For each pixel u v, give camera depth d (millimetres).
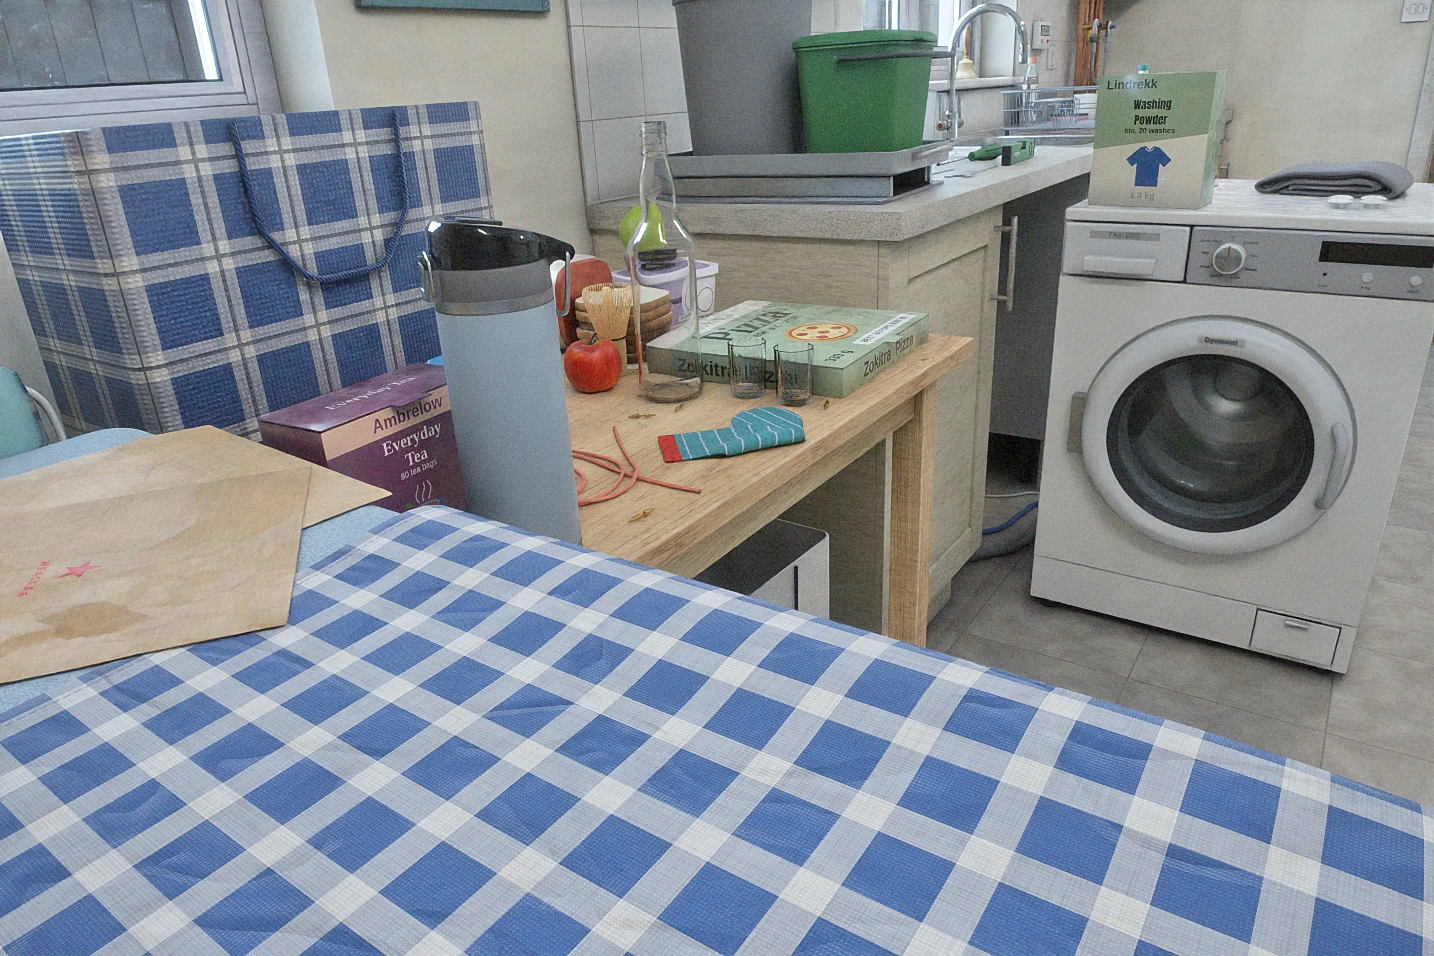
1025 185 1727
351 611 407
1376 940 222
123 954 242
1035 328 2431
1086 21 3650
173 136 703
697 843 269
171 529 499
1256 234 1528
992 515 2455
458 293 584
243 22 1214
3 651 388
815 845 266
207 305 749
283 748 321
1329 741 1560
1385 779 1467
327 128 805
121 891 263
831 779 290
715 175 1539
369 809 290
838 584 1613
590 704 334
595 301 1105
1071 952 227
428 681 354
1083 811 267
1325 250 1478
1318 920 229
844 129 1435
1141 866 249
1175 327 1632
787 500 987
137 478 579
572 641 371
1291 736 1579
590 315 1126
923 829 268
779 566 1500
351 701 344
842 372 1011
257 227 767
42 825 290
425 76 1321
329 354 848
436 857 270
